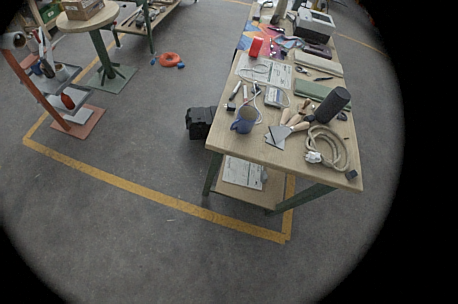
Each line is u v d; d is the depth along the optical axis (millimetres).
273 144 727
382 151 1738
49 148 1683
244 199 1290
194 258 1247
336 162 667
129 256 1239
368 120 1966
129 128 1830
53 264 1162
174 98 2060
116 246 1271
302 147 726
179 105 2006
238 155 715
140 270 1193
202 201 1467
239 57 1034
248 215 1414
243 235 1334
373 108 2078
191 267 1215
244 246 1293
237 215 1413
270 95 854
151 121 1882
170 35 2764
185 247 1286
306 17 1103
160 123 1871
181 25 2940
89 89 1693
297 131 768
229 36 2788
